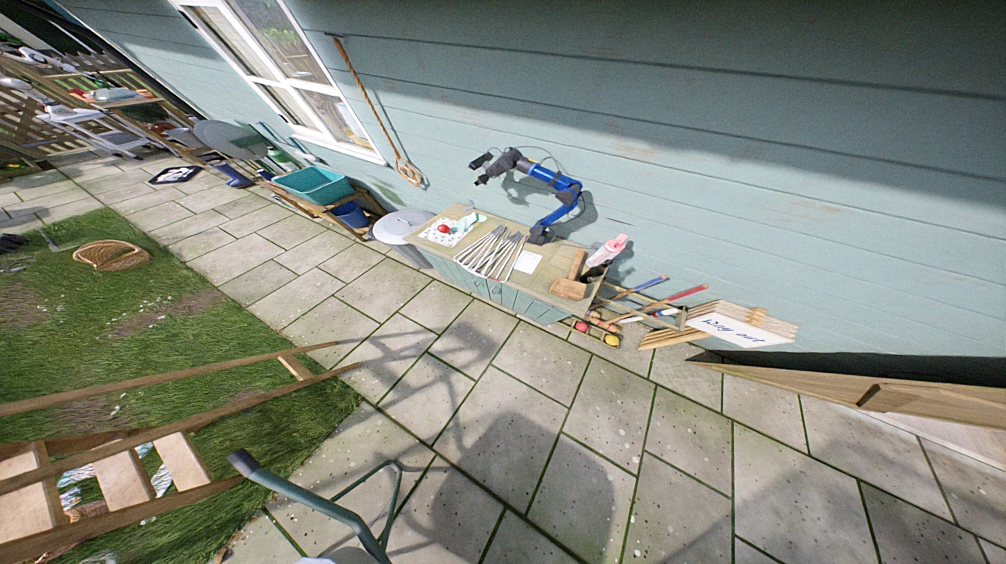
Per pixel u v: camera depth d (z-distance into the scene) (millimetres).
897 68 305
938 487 1033
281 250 1896
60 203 2232
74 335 1338
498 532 906
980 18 255
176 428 638
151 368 1239
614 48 414
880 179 406
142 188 2446
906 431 1173
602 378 1301
